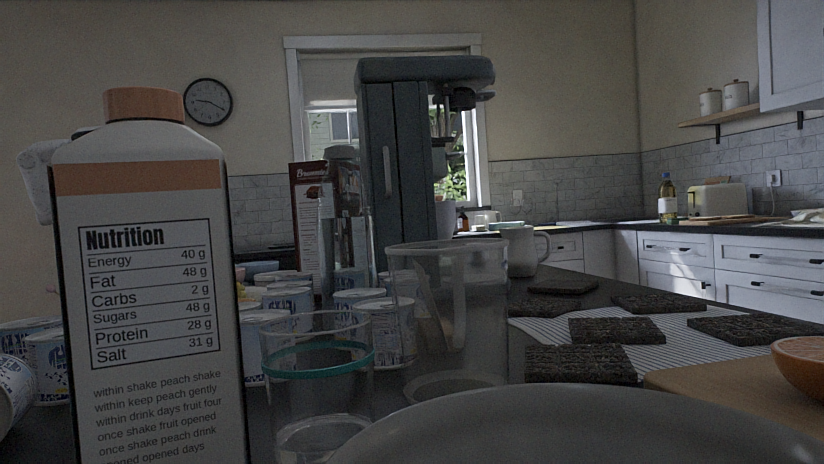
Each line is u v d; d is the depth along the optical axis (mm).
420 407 259
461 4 3667
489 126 3726
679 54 3445
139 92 253
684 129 3450
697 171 3352
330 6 3522
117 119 254
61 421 491
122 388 236
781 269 2088
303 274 1004
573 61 3815
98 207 232
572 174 3831
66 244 228
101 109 3311
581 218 3852
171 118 263
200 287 246
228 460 252
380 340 572
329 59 3607
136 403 238
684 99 3430
